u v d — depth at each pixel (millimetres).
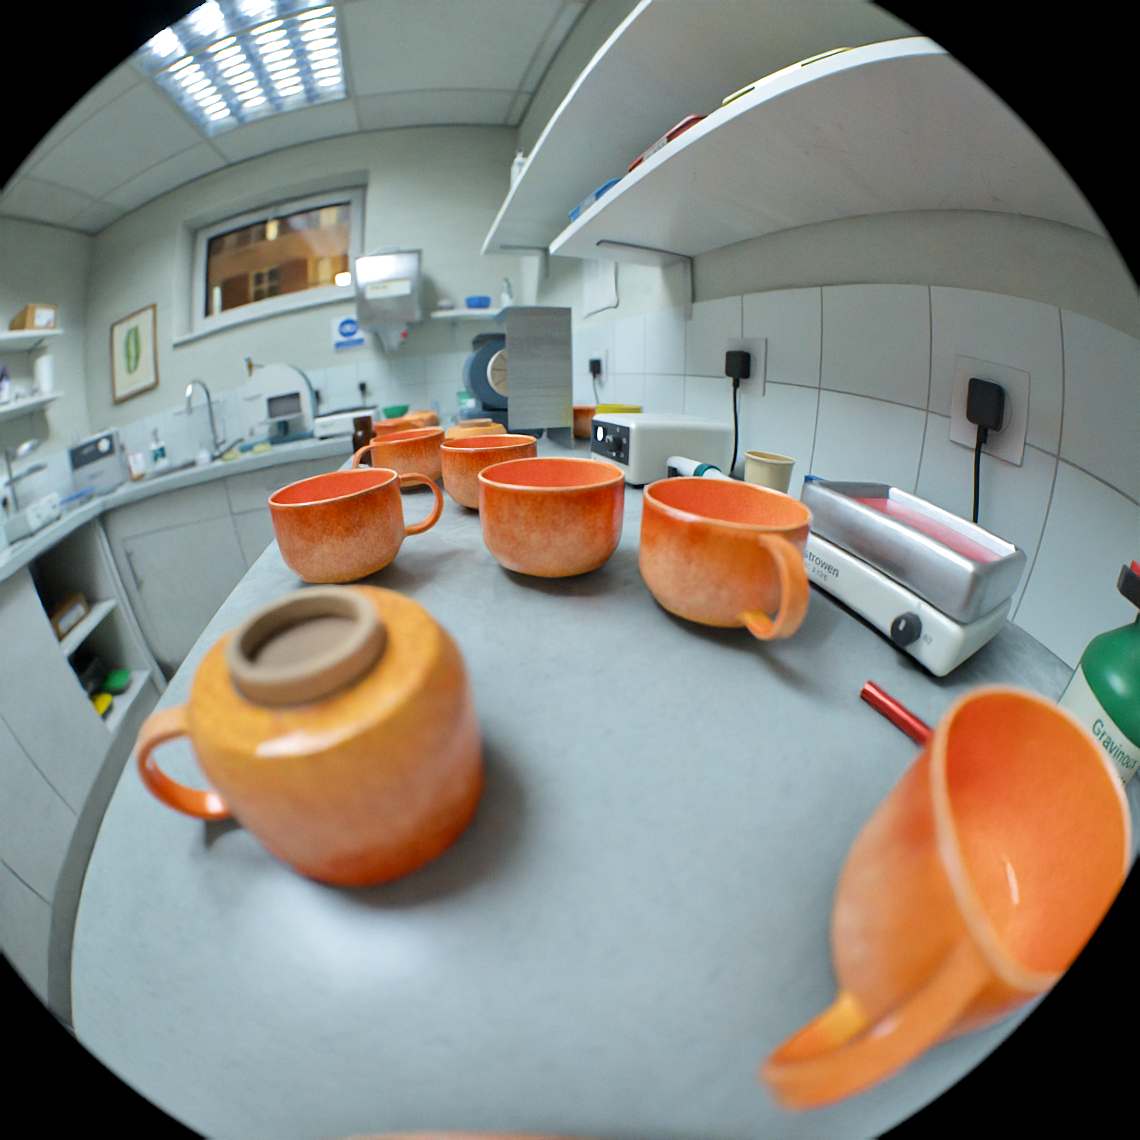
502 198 1353
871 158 123
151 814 96
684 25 122
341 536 246
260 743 78
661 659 203
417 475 299
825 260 308
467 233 1405
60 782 486
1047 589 149
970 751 73
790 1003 52
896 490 263
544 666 202
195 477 1029
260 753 75
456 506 445
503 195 1346
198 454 1315
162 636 1230
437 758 98
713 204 319
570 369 685
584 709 174
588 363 1037
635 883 101
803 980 57
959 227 127
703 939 80
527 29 445
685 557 198
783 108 112
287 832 77
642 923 88
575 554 253
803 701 165
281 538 246
